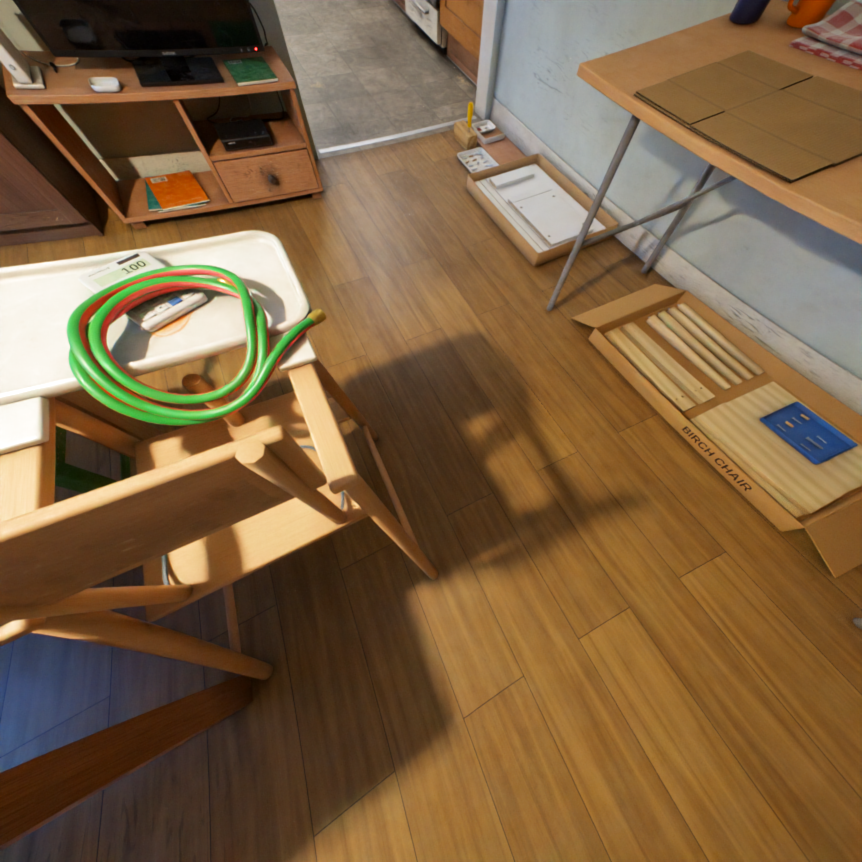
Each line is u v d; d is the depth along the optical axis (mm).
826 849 866
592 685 962
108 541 319
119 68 1575
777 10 1175
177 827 847
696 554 1129
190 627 1010
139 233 1817
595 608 1045
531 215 1904
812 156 809
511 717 926
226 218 1911
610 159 1814
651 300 1602
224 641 994
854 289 1265
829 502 1177
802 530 1178
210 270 570
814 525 1119
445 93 2661
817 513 1189
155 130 1882
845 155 806
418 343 1538
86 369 479
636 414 1376
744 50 1070
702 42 1104
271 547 580
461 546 1116
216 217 1910
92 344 490
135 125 1849
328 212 1977
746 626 1044
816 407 1390
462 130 2288
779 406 1369
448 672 963
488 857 827
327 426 490
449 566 1087
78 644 999
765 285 1446
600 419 1362
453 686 950
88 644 998
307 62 2791
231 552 577
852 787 912
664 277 1758
